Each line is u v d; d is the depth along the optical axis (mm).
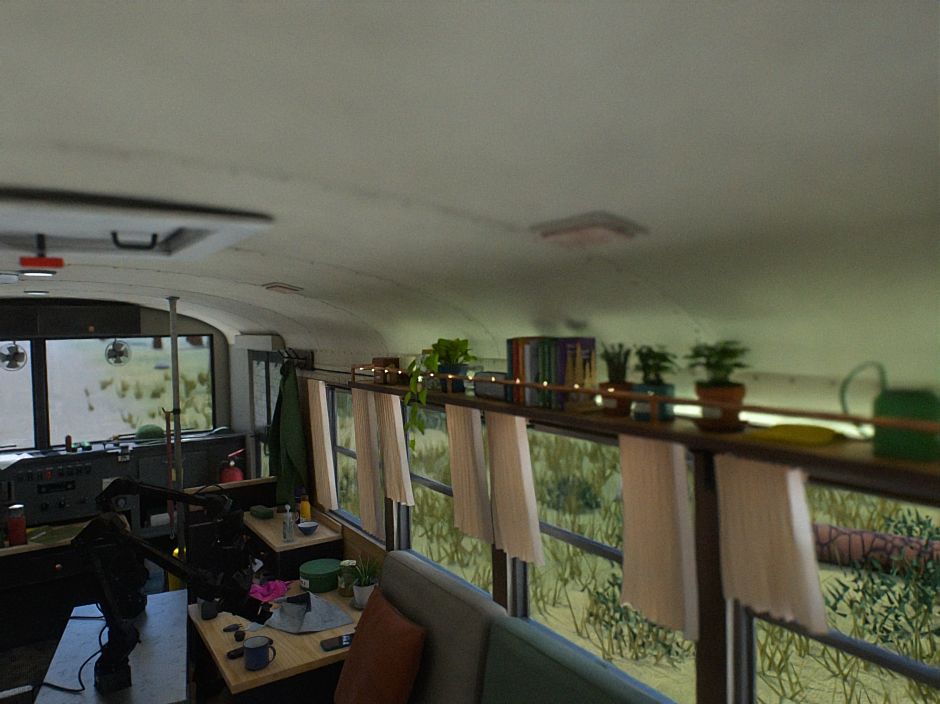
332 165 844
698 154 705
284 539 3056
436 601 2043
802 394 1244
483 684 1819
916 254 881
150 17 461
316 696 2301
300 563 3069
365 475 2817
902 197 743
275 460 3622
